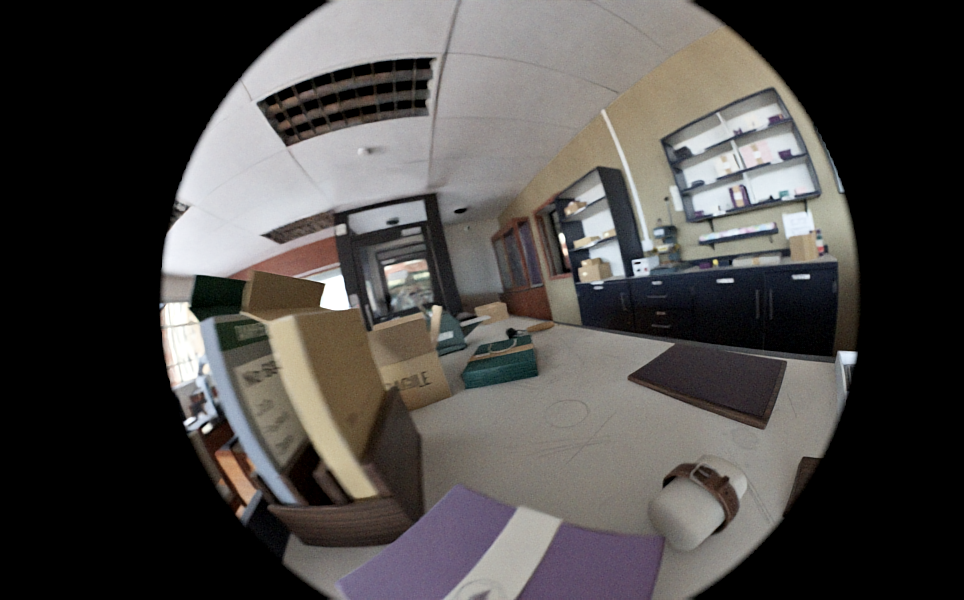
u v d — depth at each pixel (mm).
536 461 197
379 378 237
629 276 1597
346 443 110
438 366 384
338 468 104
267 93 364
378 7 284
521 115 1501
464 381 415
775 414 106
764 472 66
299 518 71
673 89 878
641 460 155
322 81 587
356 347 195
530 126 1680
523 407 309
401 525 107
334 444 105
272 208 1360
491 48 776
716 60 456
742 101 447
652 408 220
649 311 1453
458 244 4187
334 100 799
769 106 351
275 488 74
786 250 633
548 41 752
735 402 150
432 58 803
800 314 485
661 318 1365
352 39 409
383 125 1179
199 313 63
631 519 101
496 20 570
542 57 889
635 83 1100
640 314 1538
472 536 83
